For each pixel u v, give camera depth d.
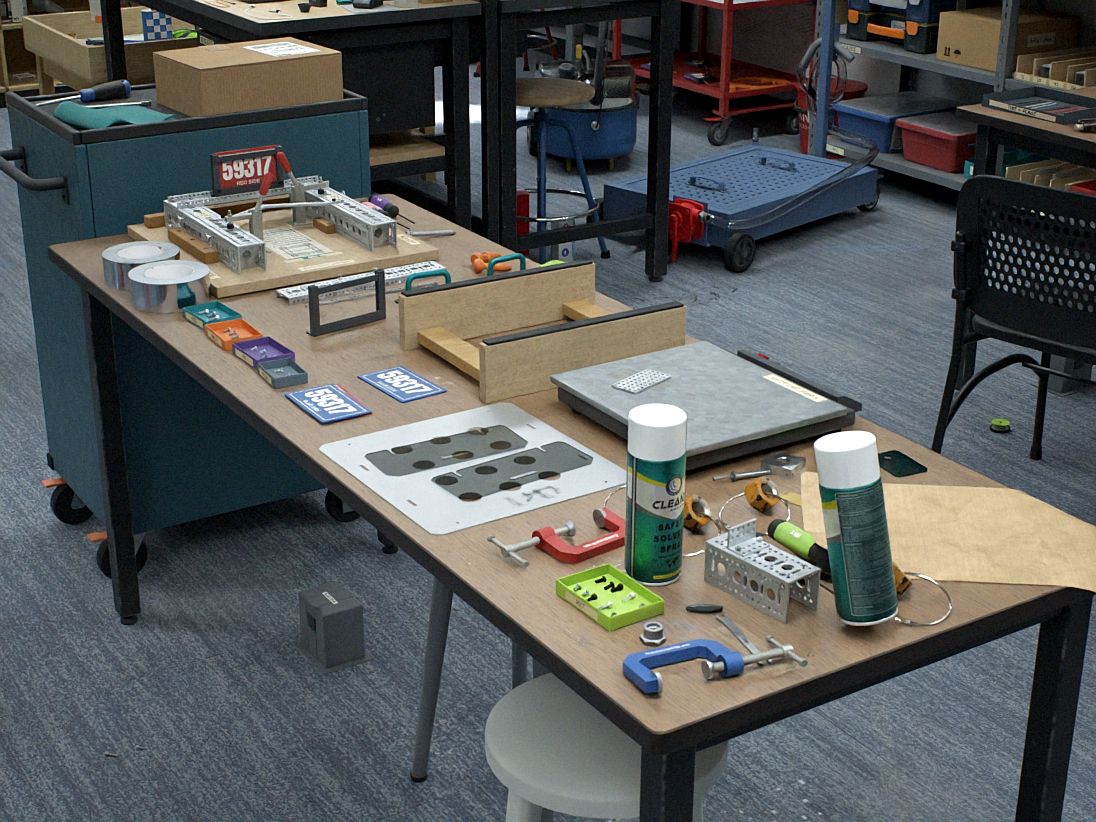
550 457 2.106
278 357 2.400
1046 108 4.029
